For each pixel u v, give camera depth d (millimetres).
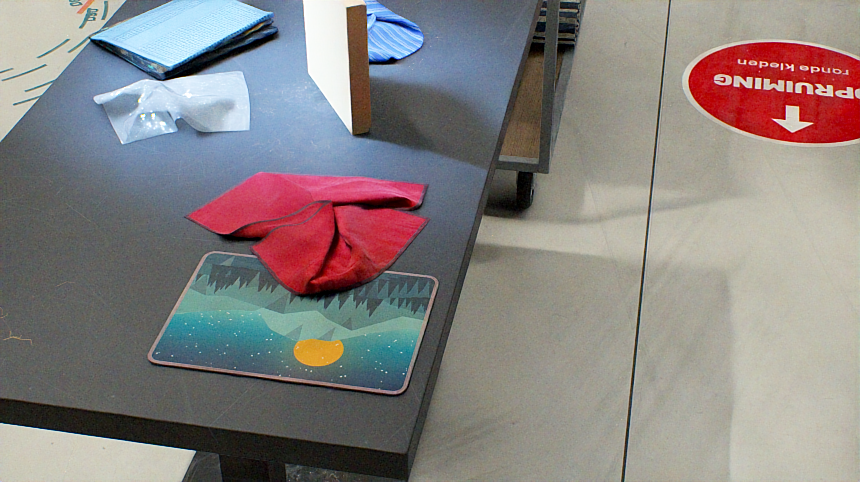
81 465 2334
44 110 1874
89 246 1598
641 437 2379
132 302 1506
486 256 2842
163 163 1753
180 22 2048
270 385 1387
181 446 1361
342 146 1785
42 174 1733
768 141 3225
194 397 1372
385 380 1387
